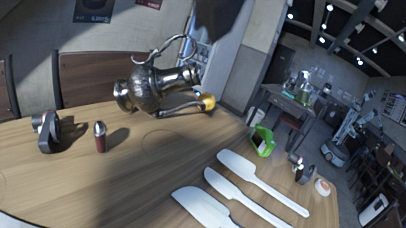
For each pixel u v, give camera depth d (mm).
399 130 1107
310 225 190
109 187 179
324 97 4479
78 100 359
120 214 151
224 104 2552
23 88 694
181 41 2067
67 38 908
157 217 168
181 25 1899
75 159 188
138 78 288
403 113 1055
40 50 725
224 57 1991
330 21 2245
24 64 627
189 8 1815
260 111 2287
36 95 850
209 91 2151
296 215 214
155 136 321
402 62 913
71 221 105
